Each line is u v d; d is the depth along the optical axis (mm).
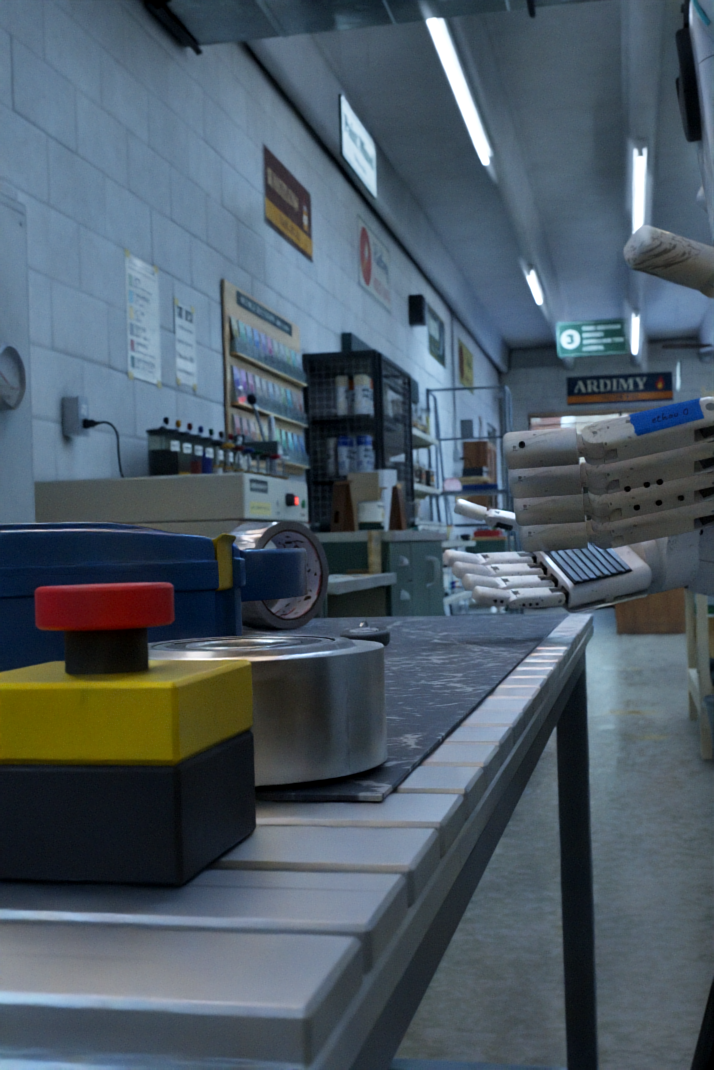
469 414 13350
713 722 4650
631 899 3045
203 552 705
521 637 1164
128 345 4212
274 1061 250
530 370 16520
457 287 11666
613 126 7758
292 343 6237
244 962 278
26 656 685
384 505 5660
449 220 9895
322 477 6486
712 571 1174
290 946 288
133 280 4273
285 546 1436
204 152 5055
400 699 723
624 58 6651
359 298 7952
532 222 9383
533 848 3580
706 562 1171
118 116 4194
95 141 4002
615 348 11144
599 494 529
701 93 826
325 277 7051
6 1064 258
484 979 2518
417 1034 2246
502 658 959
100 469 3961
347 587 4057
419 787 472
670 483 532
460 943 2749
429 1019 2315
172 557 695
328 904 321
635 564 1140
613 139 8011
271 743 457
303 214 6584
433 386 10900
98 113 4033
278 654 470
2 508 2007
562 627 1316
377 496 5329
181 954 285
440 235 10348
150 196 4457
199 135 5008
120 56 4229
